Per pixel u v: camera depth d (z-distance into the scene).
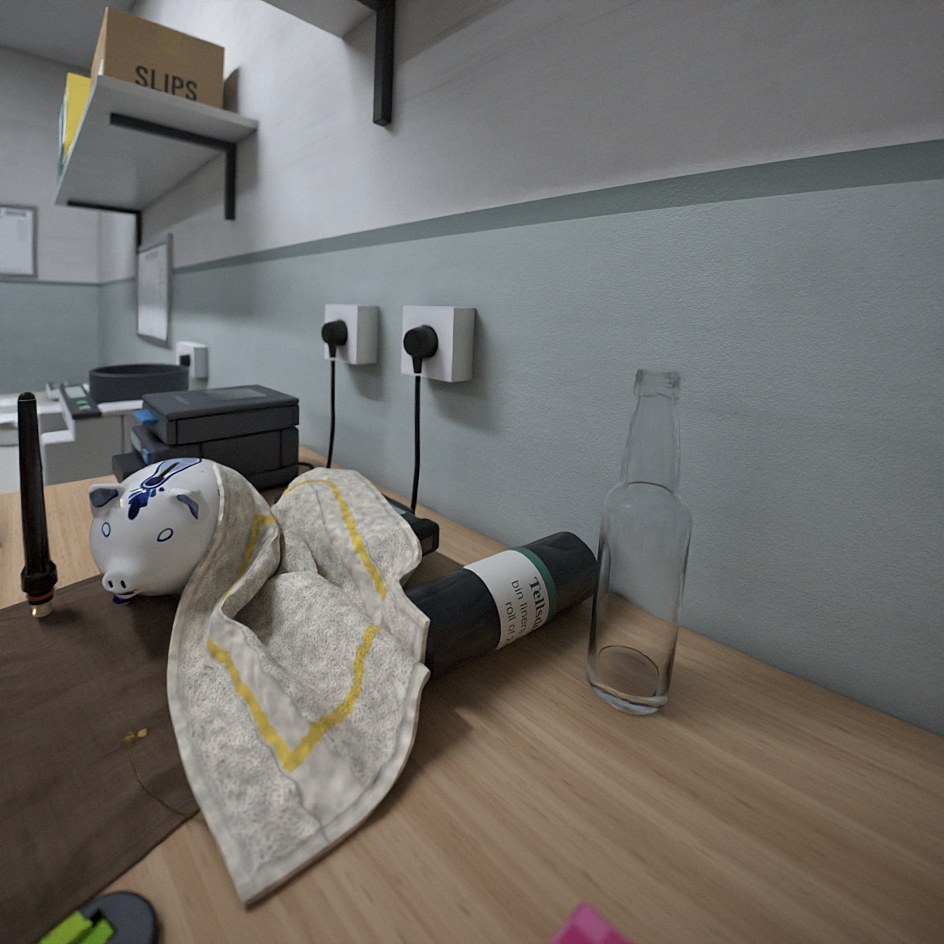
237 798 0.205
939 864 0.168
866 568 0.268
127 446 0.818
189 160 1.143
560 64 0.424
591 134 0.404
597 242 0.404
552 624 0.354
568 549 0.368
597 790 0.218
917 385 0.250
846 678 0.272
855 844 0.180
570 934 0.106
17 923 0.147
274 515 0.436
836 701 0.266
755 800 0.207
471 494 0.522
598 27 0.394
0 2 1.907
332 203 0.726
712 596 0.337
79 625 0.324
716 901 0.164
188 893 0.166
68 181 1.342
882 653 0.259
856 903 0.158
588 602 0.383
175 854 0.181
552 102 0.432
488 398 0.501
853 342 0.274
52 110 2.464
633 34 0.371
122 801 0.201
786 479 0.302
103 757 0.223
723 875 0.174
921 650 0.245
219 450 0.550
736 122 0.319
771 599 0.308
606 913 0.163
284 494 0.481
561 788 0.220
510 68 0.467
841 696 0.270
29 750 0.221
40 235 2.484
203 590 0.334
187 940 0.150
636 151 0.375
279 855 0.182
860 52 0.263
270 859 0.180
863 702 0.265
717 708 0.268
